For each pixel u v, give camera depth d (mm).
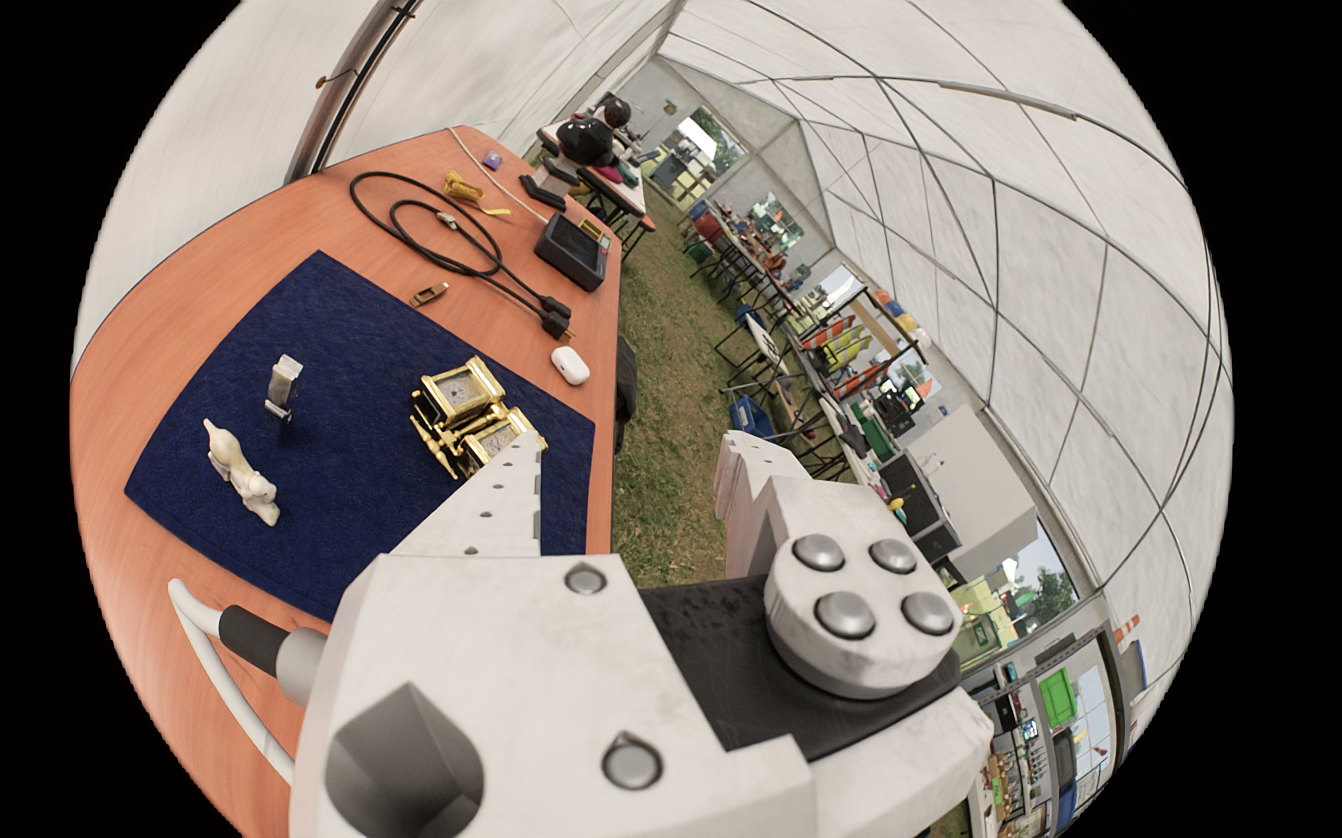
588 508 489
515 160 1040
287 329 306
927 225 4781
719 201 8697
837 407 2828
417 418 378
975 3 769
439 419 363
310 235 381
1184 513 1310
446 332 474
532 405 517
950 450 3010
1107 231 1704
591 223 1053
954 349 5485
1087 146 1076
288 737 149
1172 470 1513
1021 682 1332
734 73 5768
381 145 638
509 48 816
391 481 321
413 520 317
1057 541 3340
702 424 2789
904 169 4633
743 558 71
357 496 289
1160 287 1322
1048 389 3348
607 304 877
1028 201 2600
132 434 145
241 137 246
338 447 298
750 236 6147
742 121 7544
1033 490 3867
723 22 3056
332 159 498
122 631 71
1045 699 1185
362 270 424
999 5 653
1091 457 2763
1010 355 3978
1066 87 809
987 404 4850
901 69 2108
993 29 865
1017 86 1194
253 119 245
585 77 2332
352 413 324
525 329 608
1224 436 684
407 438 357
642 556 1615
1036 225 2638
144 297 177
